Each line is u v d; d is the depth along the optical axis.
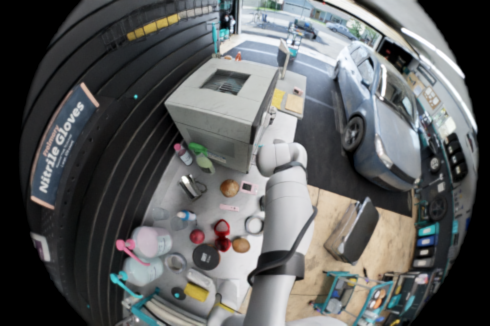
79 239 0.155
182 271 0.522
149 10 0.179
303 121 2.184
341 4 1.424
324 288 1.089
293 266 0.095
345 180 1.762
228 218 0.675
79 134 0.117
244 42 3.766
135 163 0.441
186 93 0.440
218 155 0.669
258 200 0.725
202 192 0.699
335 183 1.735
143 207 0.537
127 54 0.226
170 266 0.500
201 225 0.647
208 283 0.473
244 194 0.735
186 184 0.646
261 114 0.410
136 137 0.413
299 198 0.161
